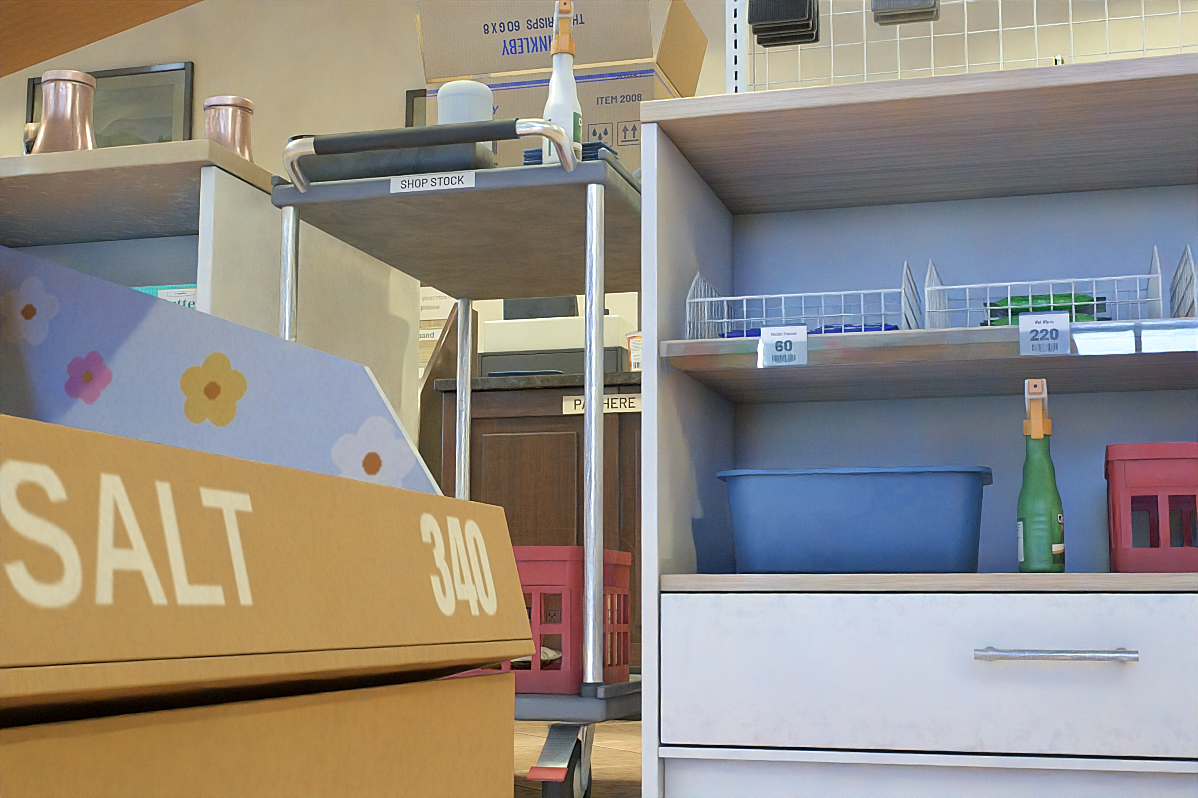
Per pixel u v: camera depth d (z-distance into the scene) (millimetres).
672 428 1993
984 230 2316
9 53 589
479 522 500
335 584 387
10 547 269
